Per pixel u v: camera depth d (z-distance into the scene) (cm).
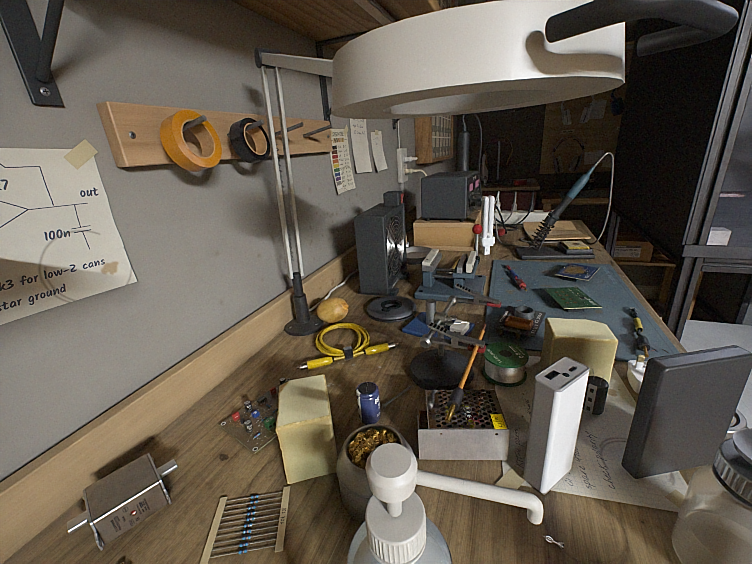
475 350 33.8
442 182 91.8
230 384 46.1
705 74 78.1
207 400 43.4
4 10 26.5
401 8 54.3
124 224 36.3
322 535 27.1
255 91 53.1
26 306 29.0
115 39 34.3
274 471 32.9
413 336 54.3
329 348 50.2
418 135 137.9
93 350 34.3
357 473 26.3
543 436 26.9
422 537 17.4
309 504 29.6
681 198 84.9
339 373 46.7
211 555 26.3
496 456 31.9
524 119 219.5
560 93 18.4
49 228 30.2
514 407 38.3
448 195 92.3
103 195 33.9
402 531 17.0
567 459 29.4
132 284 37.4
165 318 41.4
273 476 32.4
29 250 29.0
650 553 24.3
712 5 10.9
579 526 26.4
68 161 31.2
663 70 103.3
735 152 136.5
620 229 222.7
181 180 42.2
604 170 211.7
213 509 29.8
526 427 35.6
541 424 26.8
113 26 34.1
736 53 68.3
